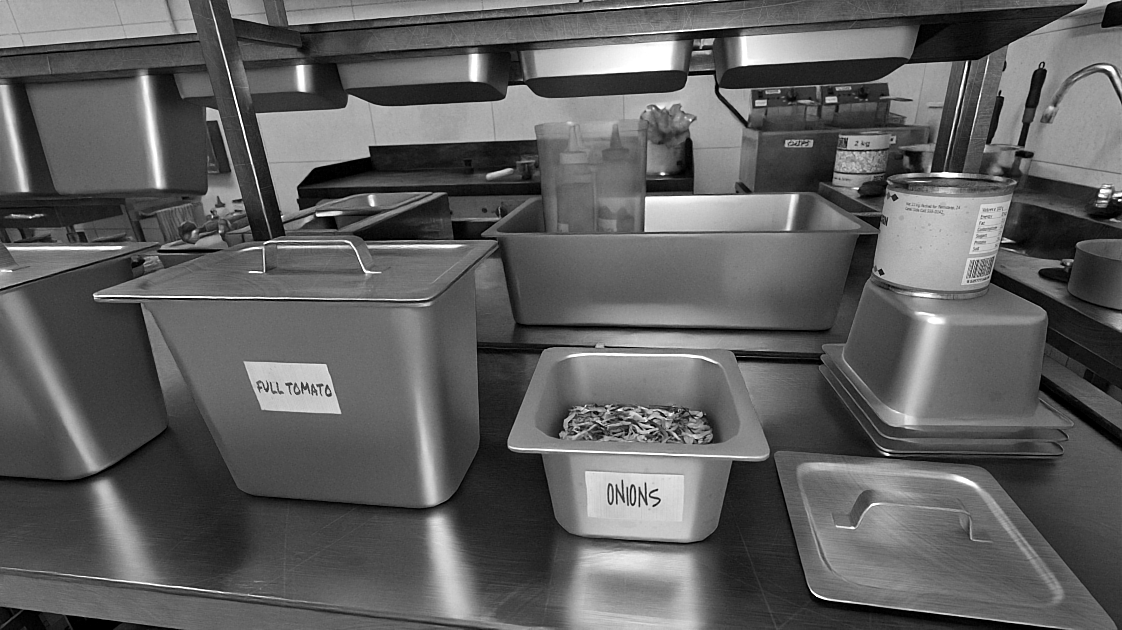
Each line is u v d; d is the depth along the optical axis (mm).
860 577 365
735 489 455
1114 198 1184
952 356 470
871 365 542
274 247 438
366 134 2745
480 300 937
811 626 334
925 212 482
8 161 860
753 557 386
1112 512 411
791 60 648
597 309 783
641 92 779
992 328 460
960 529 401
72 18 2756
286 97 785
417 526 430
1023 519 400
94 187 841
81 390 486
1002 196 464
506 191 2088
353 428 414
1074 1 558
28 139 874
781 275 719
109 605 400
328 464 436
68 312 470
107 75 771
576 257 752
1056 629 325
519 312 809
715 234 694
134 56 740
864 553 384
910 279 507
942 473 454
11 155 861
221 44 561
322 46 695
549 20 644
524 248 758
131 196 914
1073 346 751
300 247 502
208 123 2785
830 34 633
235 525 441
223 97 581
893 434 493
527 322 812
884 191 1668
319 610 364
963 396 480
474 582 377
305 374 397
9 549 426
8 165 861
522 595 365
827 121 2262
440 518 438
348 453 427
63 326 467
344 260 460
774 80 722
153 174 826
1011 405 478
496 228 785
